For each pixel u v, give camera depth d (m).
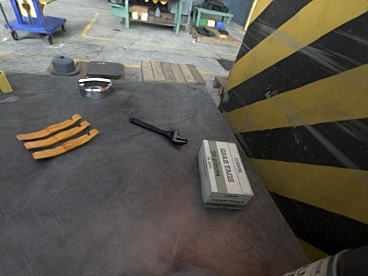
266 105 0.499
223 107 0.737
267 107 0.495
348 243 0.310
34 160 0.322
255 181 0.371
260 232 0.293
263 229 0.298
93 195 0.292
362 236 0.291
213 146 0.353
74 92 0.498
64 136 0.365
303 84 0.390
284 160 0.441
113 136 0.398
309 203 0.379
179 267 0.234
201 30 4.563
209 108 0.555
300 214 0.400
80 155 0.346
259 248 0.275
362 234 0.291
